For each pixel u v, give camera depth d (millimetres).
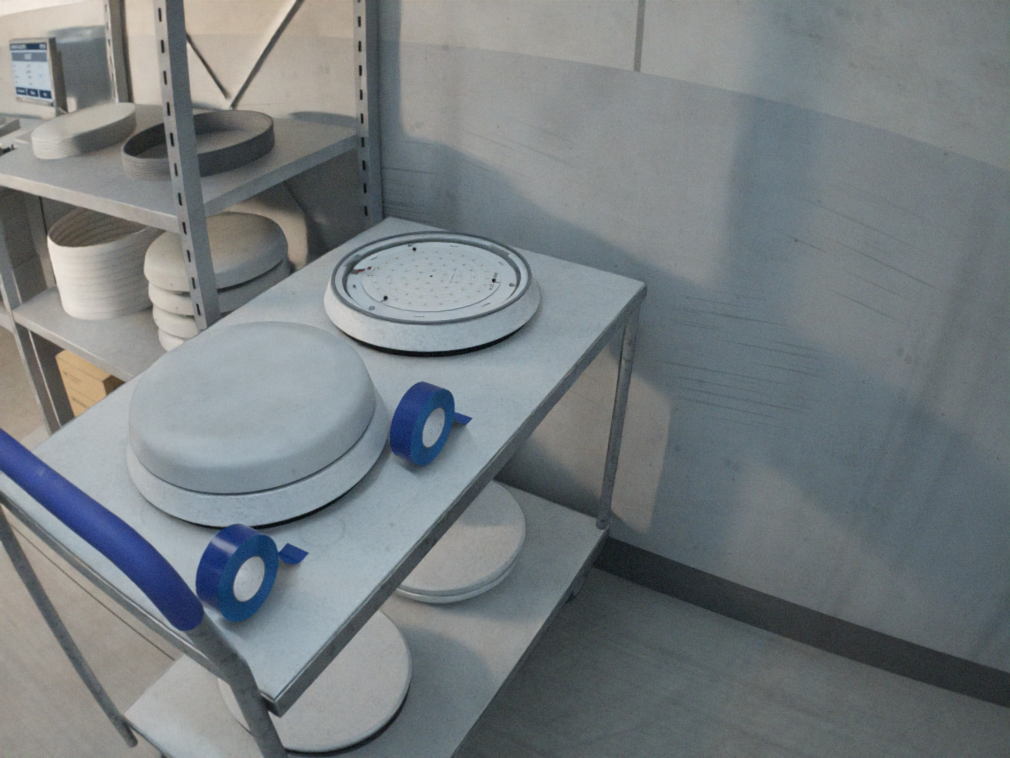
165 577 502
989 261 1034
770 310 1289
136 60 1746
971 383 1147
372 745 1200
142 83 1777
